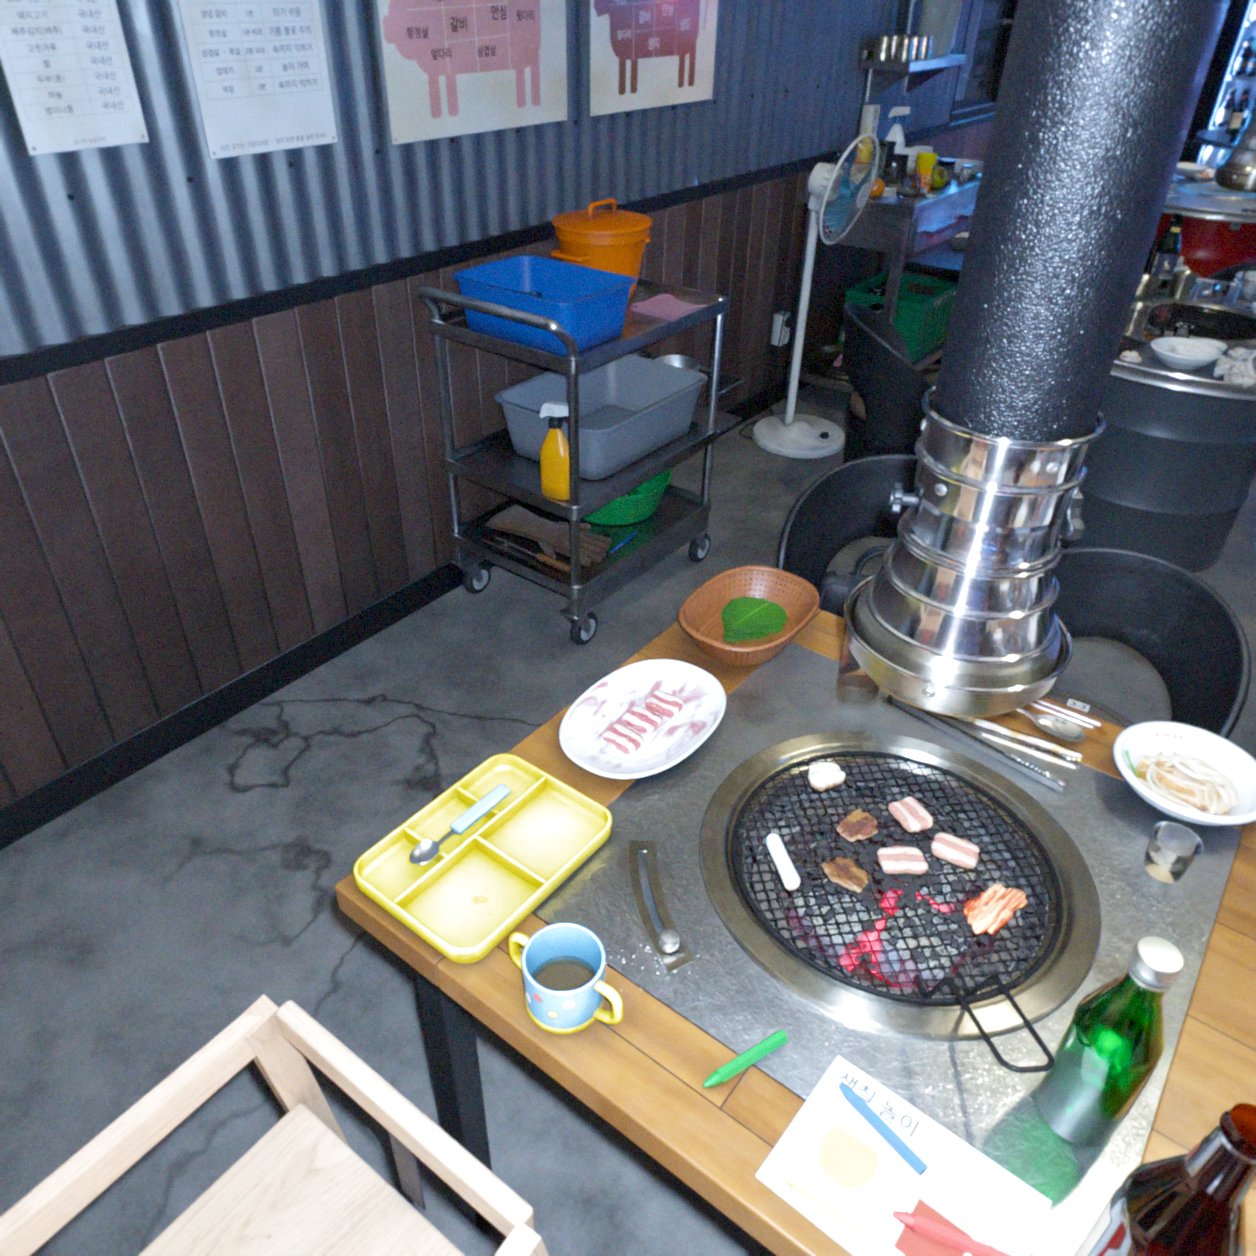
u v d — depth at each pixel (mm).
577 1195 1443
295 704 2390
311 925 1842
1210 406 2663
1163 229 4583
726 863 1025
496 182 2402
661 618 2731
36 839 2012
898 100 3987
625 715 1212
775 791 1139
